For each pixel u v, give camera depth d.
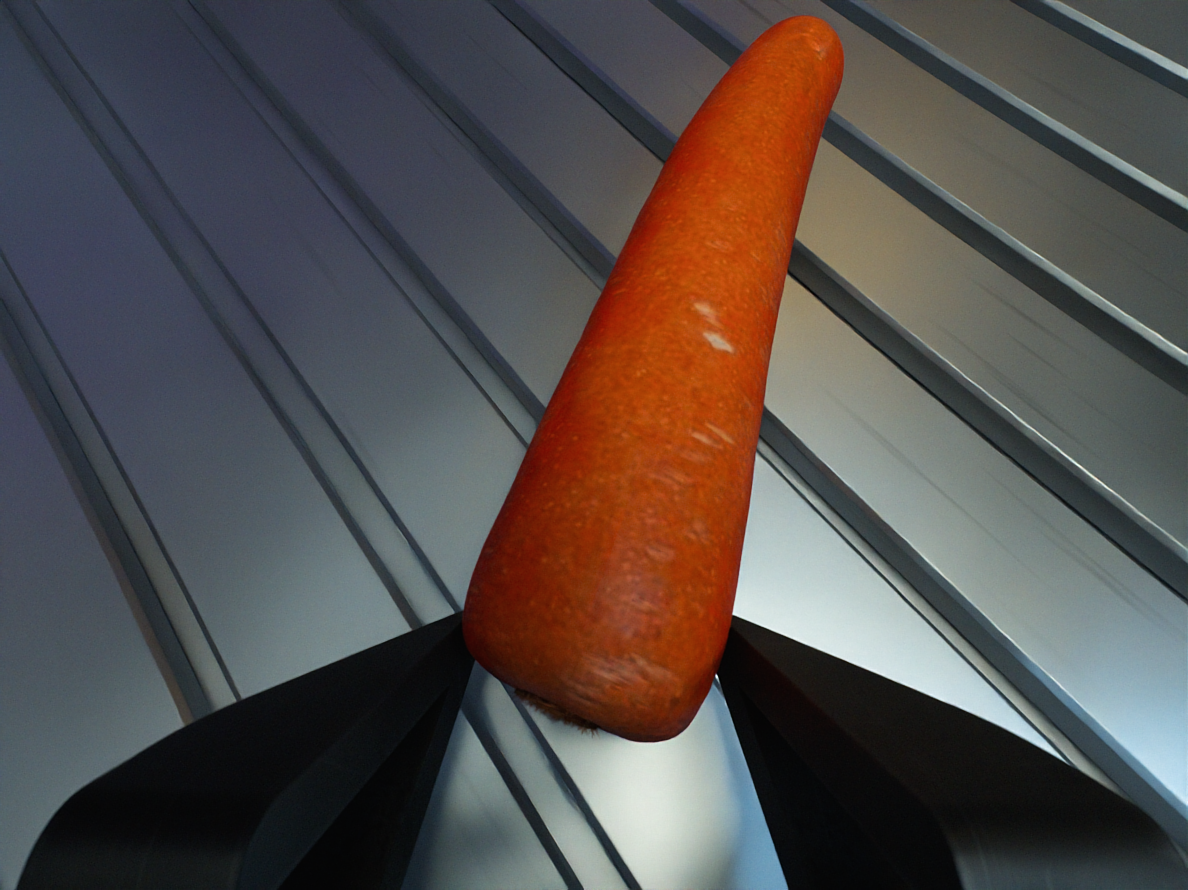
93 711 0.144
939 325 0.184
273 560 0.158
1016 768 0.073
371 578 0.155
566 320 0.187
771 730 0.115
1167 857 0.063
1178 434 0.170
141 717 0.144
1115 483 0.164
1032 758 0.075
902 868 0.071
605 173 0.211
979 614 0.151
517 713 0.154
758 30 0.239
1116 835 0.064
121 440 0.172
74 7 0.245
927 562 0.156
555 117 0.222
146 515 0.164
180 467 0.168
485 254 0.198
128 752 0.141
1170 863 0.062
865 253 0.196
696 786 0.136
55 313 0.189
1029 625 0.150
